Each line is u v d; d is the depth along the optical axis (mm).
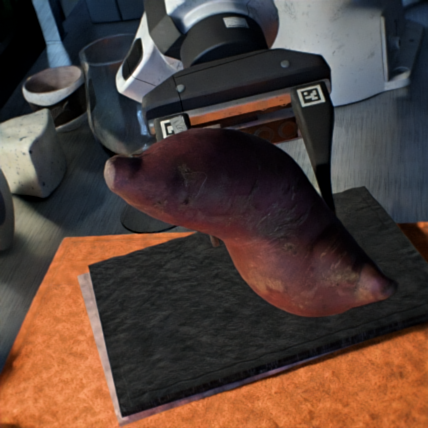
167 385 701
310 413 671
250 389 703
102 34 1358
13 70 3652
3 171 1002
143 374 716
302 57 610
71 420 712
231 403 695
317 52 1023
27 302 854
